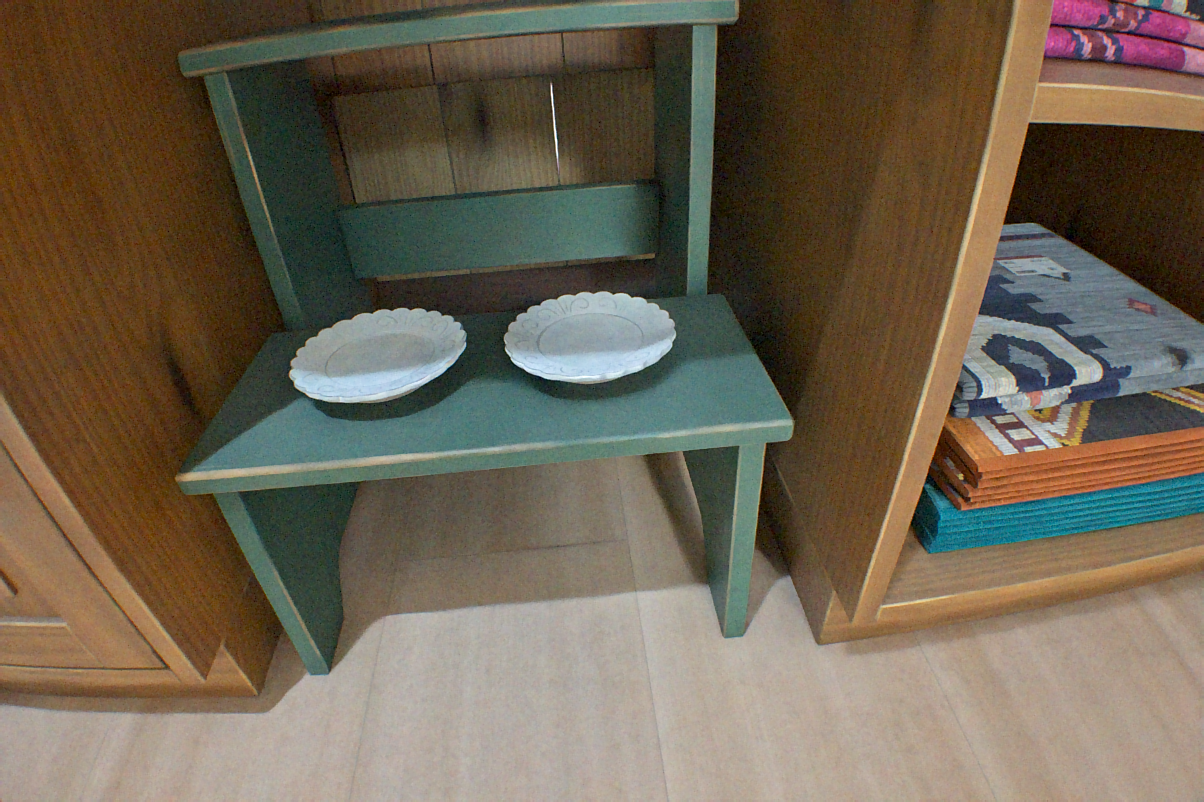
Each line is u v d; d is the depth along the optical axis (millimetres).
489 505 695
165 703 504
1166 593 534
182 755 465
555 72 817
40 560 352
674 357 480
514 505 693
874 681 499
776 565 606
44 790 425
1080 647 502
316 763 463
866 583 427
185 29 469
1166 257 581
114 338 379
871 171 364
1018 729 451
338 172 833
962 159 276
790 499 573
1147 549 463
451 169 929
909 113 315
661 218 672
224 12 533
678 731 477
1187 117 255
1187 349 460
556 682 517
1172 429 436
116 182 386
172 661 418
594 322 499
